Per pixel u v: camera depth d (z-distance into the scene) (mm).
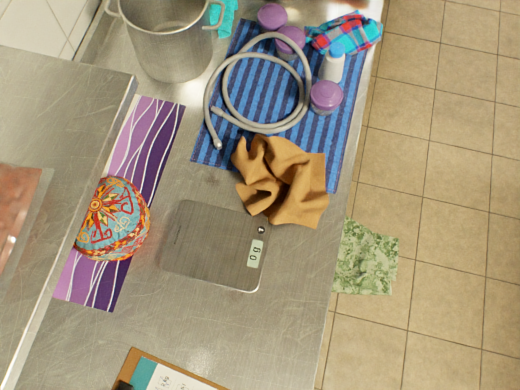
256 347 905
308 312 933
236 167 1008
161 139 1075
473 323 1806
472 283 1866
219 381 880
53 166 685
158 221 1000
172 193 1025
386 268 1880
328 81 1064
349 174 1052
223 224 981
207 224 981
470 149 2102
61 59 758
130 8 1065
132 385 870
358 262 1875
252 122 1079
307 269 966
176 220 983
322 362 1740
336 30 1154
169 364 887
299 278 959
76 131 708
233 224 982
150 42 992
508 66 2282
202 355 897
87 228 865
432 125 2144
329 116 1104
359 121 1106
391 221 1960
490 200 2007
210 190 1030
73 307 927
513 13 2413
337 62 1065
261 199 984
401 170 2053
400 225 1954
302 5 1240
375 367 1737
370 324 1797
